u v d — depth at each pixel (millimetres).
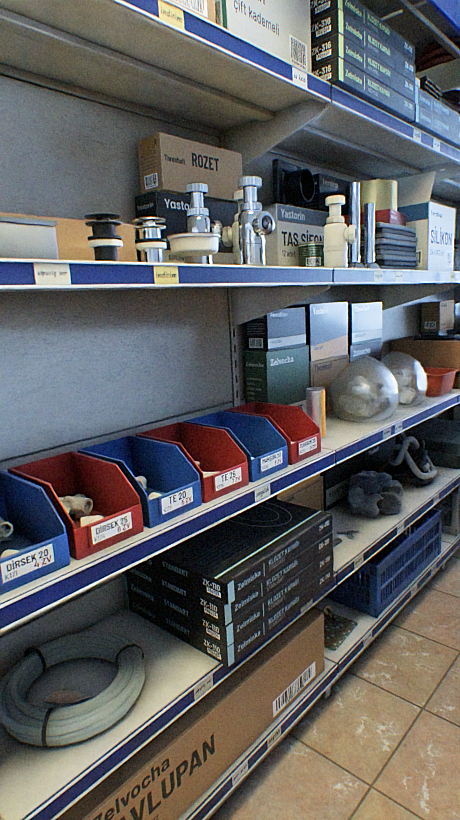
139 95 1239
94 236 887
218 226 1232
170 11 901
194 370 1534
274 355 1641
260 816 1278
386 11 2040
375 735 1496
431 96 1668
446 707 1584
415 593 2173
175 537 1030
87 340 1257
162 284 940
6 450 1133
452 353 2271
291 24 1190
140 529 990
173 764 1107
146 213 1287
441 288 2151
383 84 1427
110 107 1244
